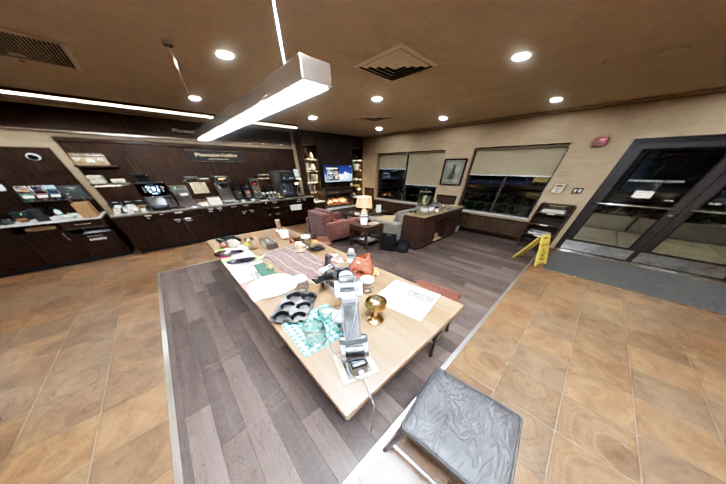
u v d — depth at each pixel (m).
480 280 2.651
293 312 0.961
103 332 1.819
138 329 1.853
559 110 2.889
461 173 4.196
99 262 3.147
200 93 2.258
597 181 2.956
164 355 1.597
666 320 1.962
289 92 0.646
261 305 1.048
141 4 1.018
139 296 2.323
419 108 2.840
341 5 1.025
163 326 1.886
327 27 1.187
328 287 1.132
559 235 3.539
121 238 3.283
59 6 1.031
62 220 2.764
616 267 2.987
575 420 1.189
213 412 1.227
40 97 2.389
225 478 0.968
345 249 3.642
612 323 1.924
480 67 1.665
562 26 1.178
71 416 1.208
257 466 1.006
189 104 2.658
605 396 1.313
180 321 1.949
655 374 1.452
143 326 1.887
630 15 1.092
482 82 1.962
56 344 1.696
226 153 3.992
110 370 1.480
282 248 1.771
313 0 0.994
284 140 4.569
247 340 1.736
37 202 2.811
